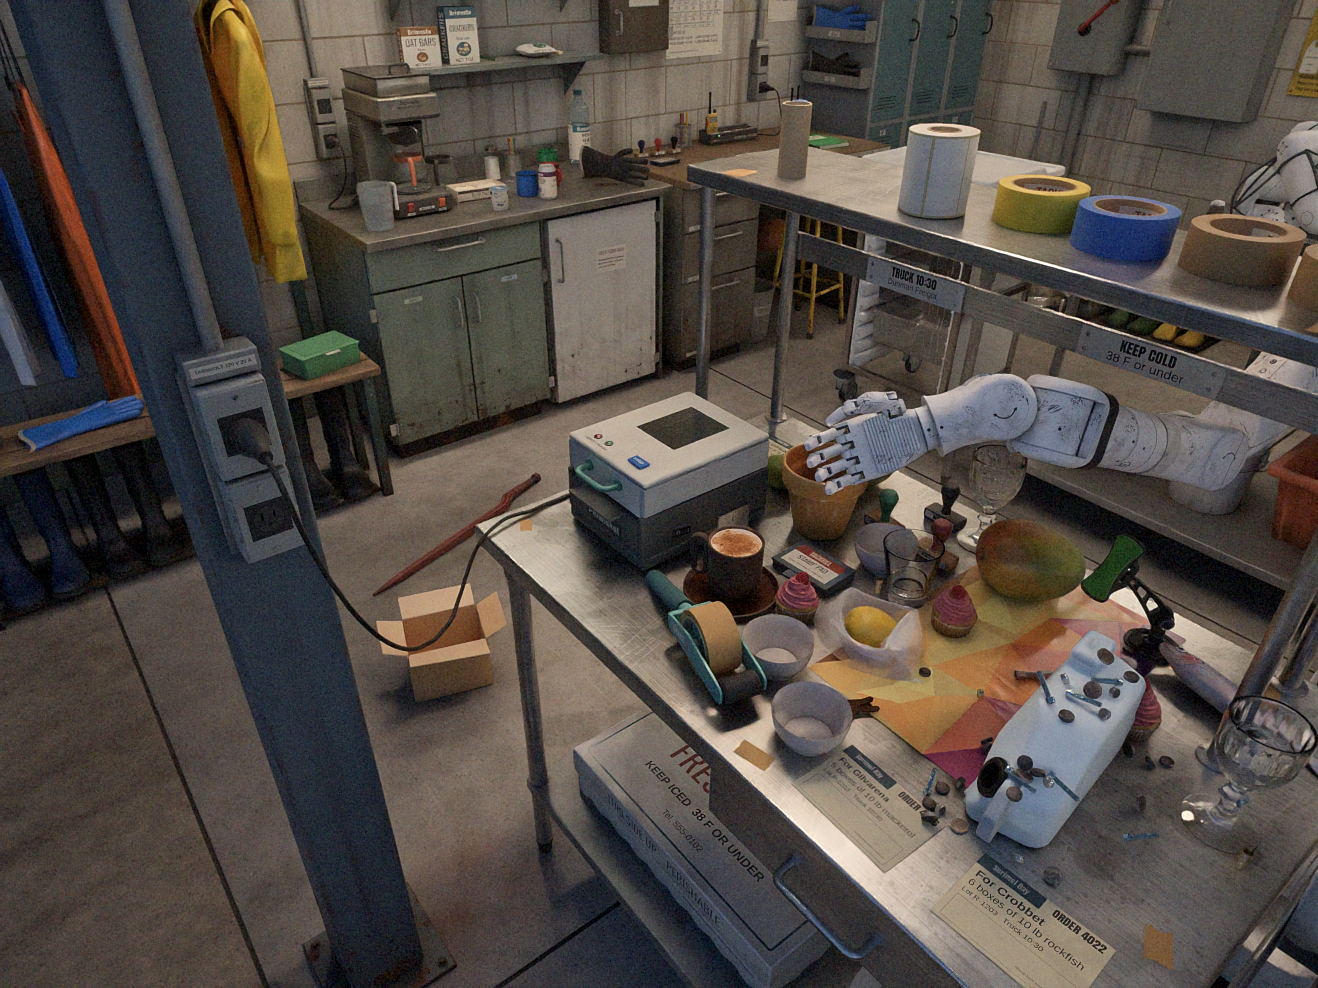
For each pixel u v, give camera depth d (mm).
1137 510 2741
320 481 3152
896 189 1325
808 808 1035
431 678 2343
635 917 1622
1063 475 2917
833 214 1255
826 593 1357
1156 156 4549
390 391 3242
